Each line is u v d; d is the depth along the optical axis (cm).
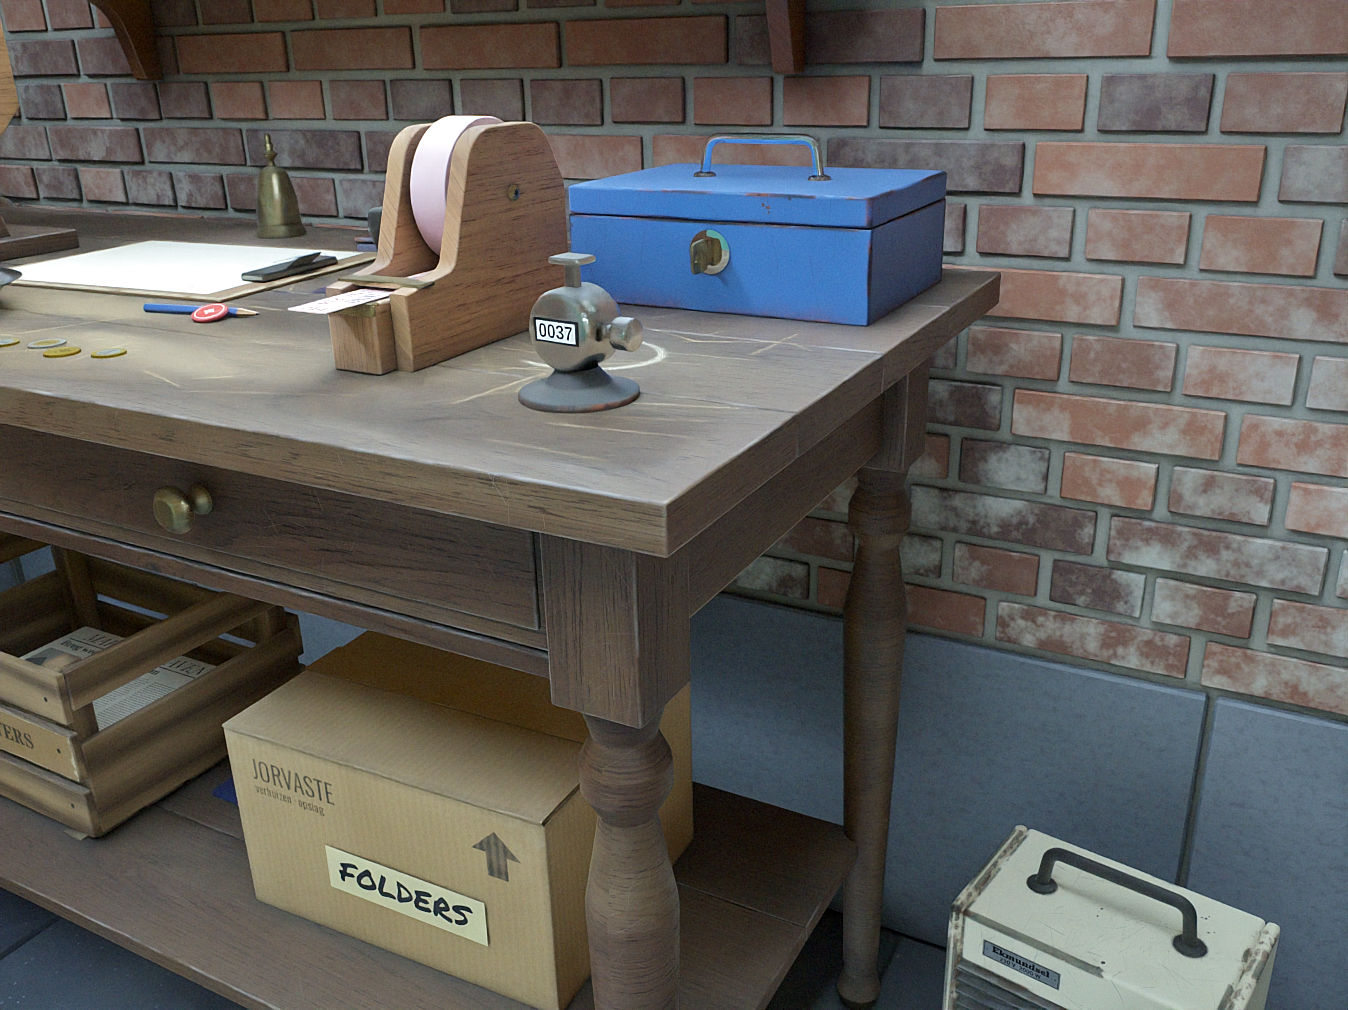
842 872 114.4
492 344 81.8
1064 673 115.7
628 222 90.2
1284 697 106.8
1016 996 103.4
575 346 66.0
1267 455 100.7
